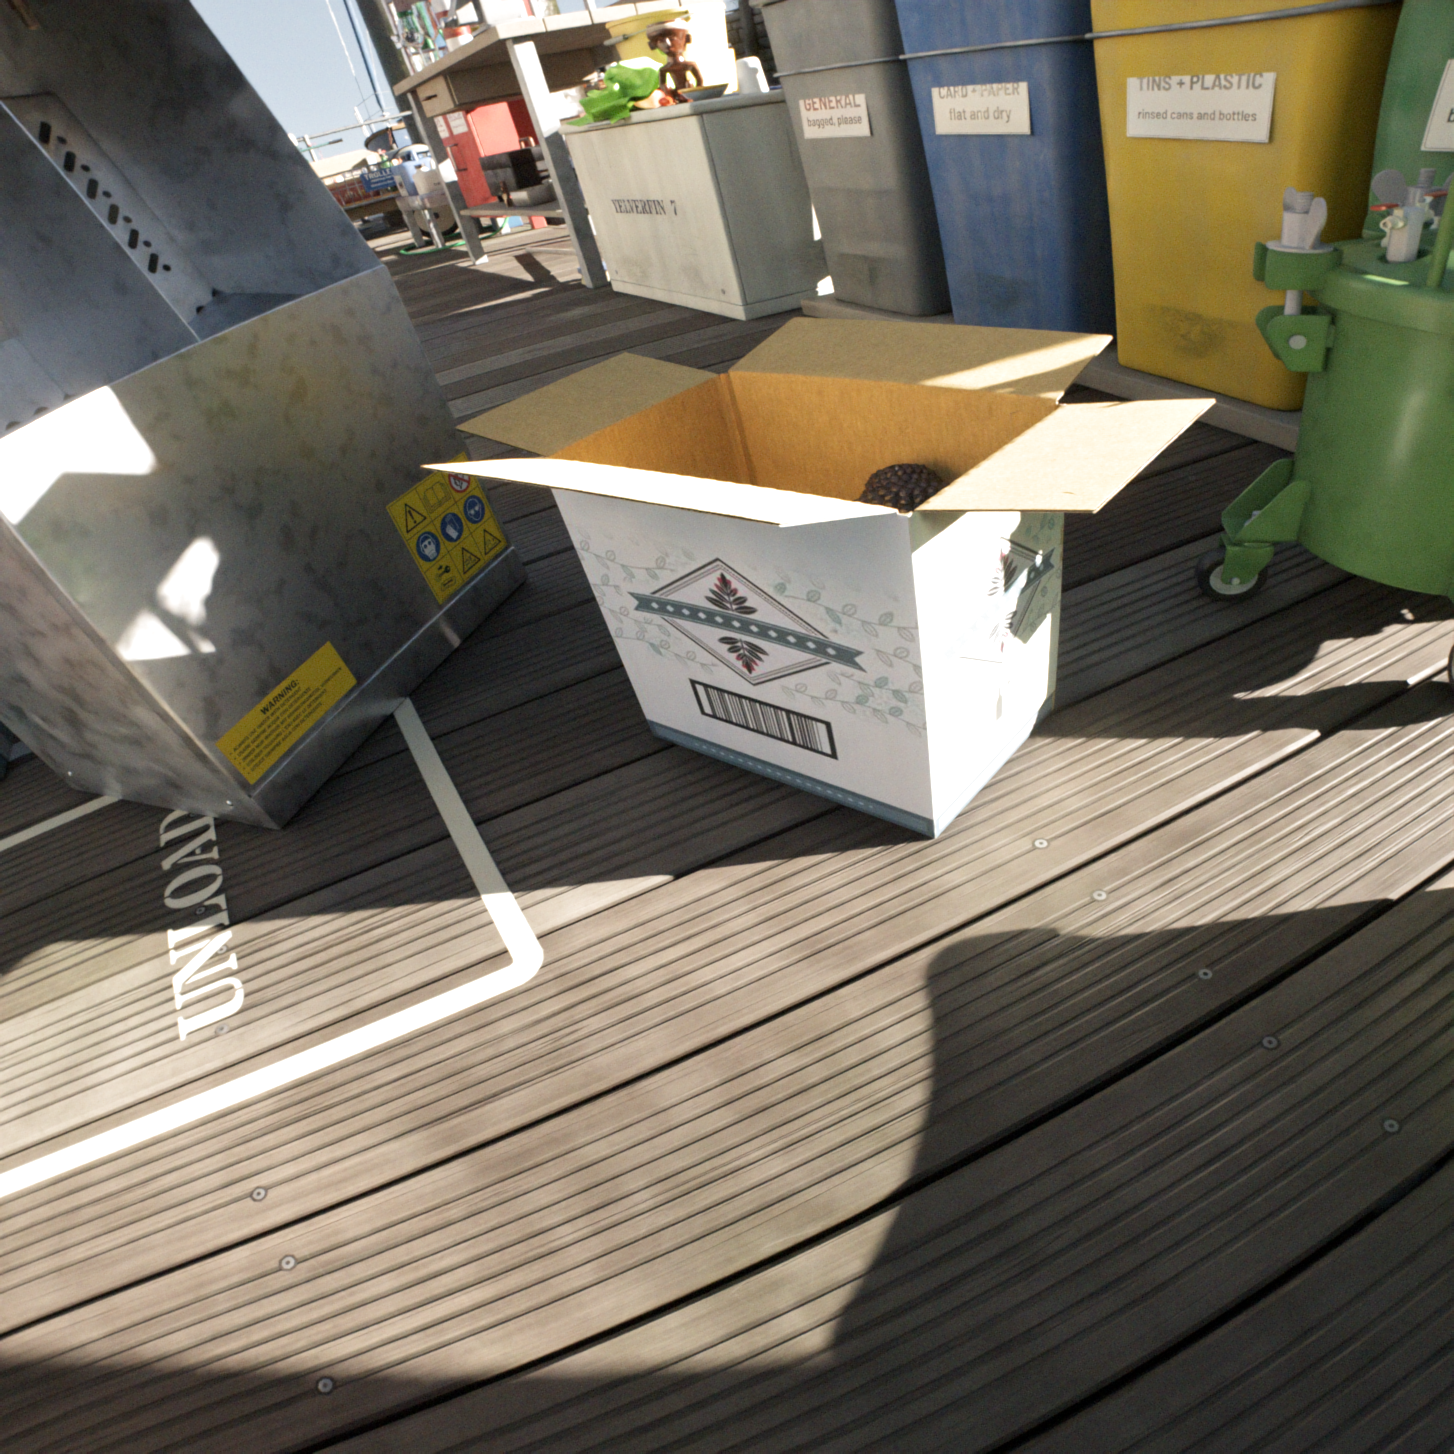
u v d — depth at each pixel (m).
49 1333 0.450
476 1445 0.385
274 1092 0.569
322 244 0.744
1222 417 1.083
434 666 0.926
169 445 0.606
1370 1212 0.431
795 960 0.591
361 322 0.742
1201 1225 0.417
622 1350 0.417
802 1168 0.482
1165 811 0.633
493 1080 0.555
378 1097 0.557
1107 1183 0.444
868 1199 0.462
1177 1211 0.425
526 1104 0.539
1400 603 0.769
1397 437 0.579
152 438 0.592
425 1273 0.462
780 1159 0.488
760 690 0.635
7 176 0.523
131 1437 0.401
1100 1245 0.420
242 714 0.717
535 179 2.766
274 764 0.756
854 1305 0.419
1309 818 0.604
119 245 0.554
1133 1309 0.392
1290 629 0.765
